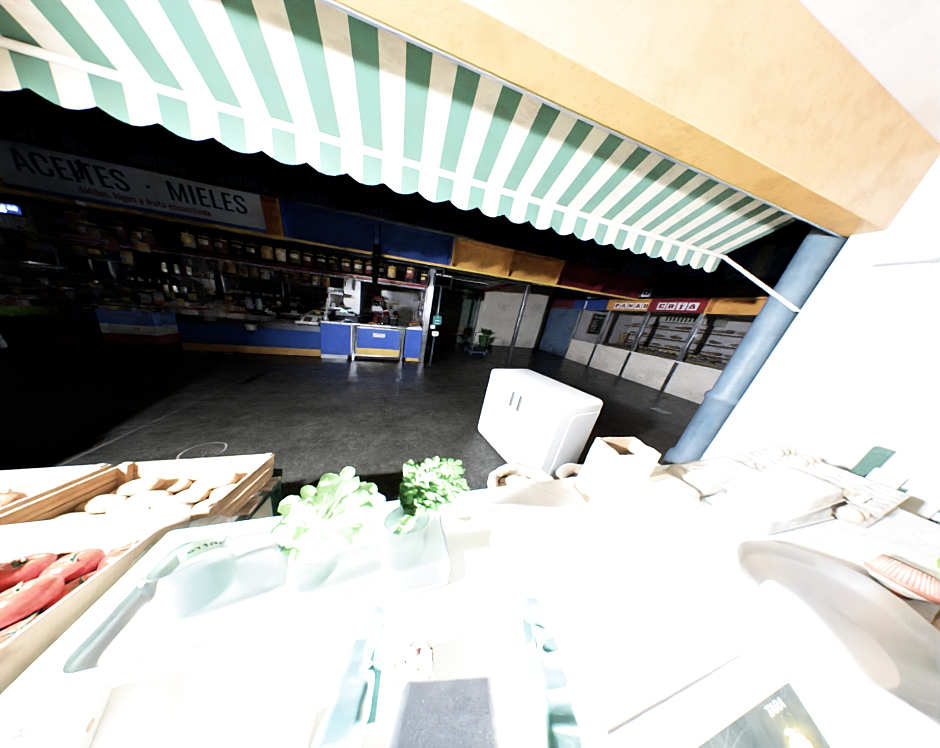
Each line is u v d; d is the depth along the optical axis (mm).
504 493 570
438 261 3988
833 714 282
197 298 3963
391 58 706
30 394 1946
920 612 409
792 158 842
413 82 758
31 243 3184
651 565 357
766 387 1475
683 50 620
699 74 653
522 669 289
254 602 320
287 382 2829
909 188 1078
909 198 1105
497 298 7734
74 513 572
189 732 224
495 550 402
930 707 287
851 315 1219
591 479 571
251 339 3769
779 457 787
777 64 701
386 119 853
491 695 70
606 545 381
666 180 1105
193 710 236
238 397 2313
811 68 734
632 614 292
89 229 2693
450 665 285
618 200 1208
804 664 324
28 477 656
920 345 1050
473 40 550
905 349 1080
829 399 1257
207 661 267
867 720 280
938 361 1012
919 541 573
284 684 257
